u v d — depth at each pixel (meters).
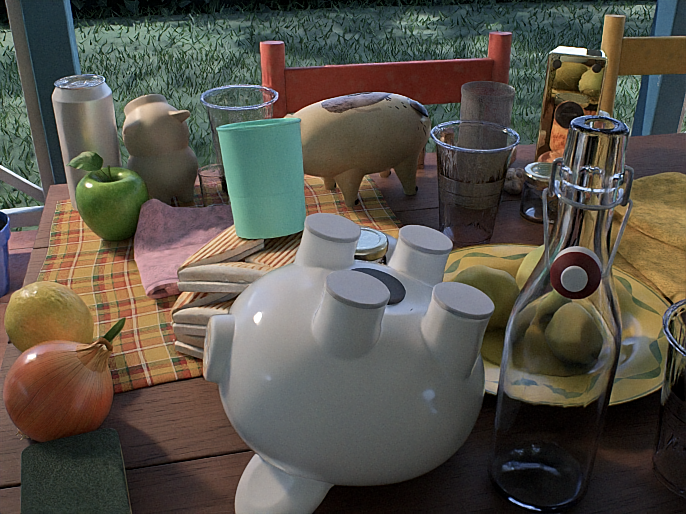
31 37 1.989
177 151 0.874
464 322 0.431
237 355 0.448
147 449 0.536
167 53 4.619
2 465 0.520
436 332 0.440
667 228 0.783
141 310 0.696
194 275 0.616
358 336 0.420
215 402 0.583
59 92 0.799
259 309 0.459
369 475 0.446
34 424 0.499
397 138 0.872
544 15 5.634
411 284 0.494
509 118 0.850
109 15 5.785
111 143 0.838
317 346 0.429
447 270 0.726
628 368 0.592
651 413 0.574
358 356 0.426
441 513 0.487
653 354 0.608
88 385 0.513
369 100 0.868
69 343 0.529
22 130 3.368
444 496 0.500
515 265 0.739
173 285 0.709
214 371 0.459
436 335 0.441
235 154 0.624
